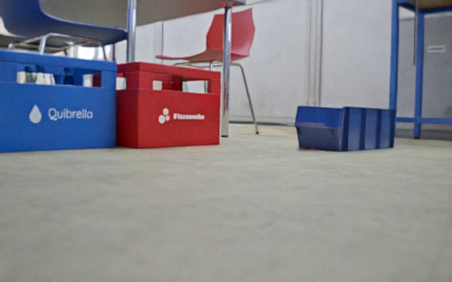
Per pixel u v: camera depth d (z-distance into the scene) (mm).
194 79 1779
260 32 4201
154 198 606
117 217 489
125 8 2372
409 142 2278
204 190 682
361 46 3502
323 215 527
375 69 3429
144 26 5439
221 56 2489
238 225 471
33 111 1223
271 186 738
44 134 1254
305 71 3854
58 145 1291
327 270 336
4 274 300
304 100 3873
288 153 1399
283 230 454
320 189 718
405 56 2750
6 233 403
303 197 644
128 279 306
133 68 1418
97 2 2237
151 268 331
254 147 1620
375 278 318
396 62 2357
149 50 5381
